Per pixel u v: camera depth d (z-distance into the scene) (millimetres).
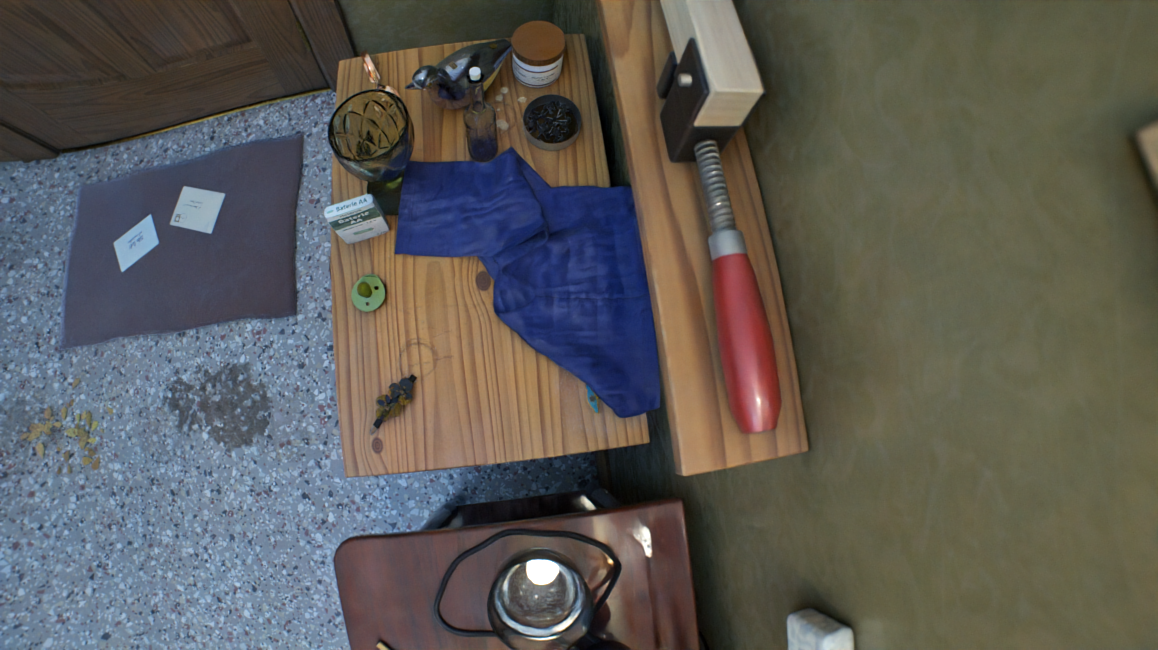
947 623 197
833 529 307
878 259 248
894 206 229
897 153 219
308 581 1161
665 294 343
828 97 266
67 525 1100
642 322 709
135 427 1173
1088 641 137
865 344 267
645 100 369
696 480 584
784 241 344
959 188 183
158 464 1164
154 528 1130
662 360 345
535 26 715
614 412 687
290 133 1371
